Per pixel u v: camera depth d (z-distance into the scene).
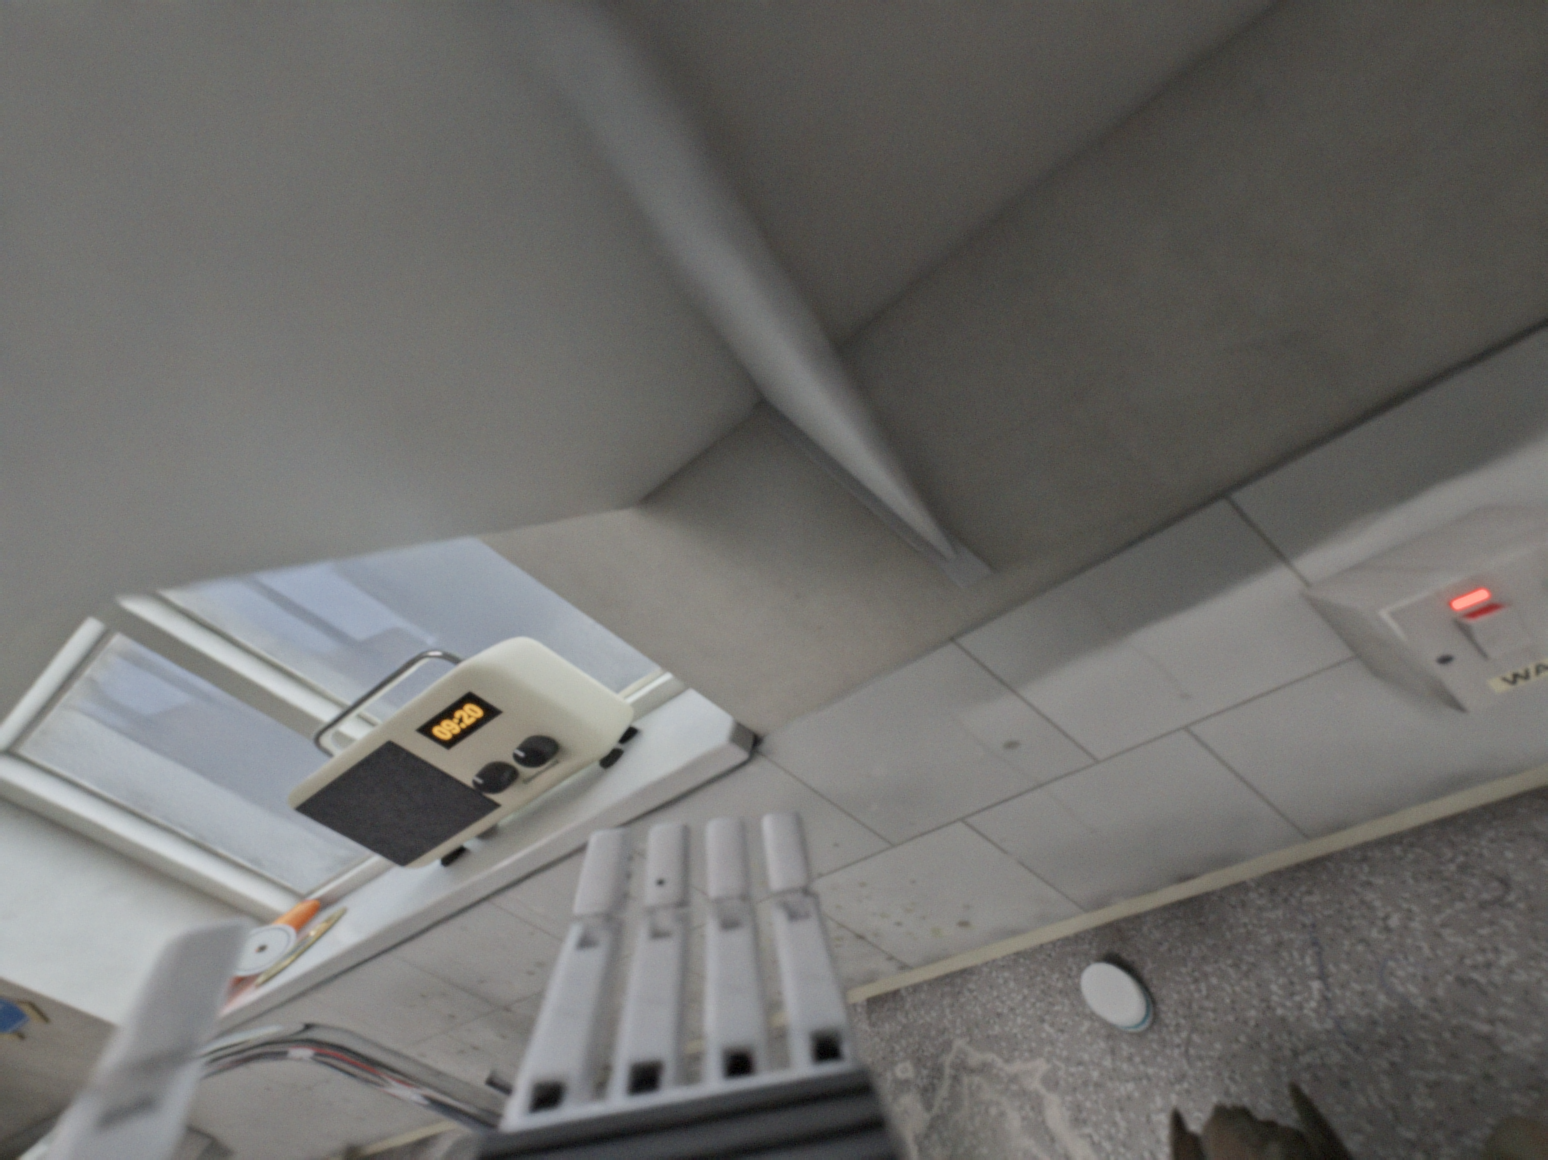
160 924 0.579
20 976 0.495
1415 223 0.178
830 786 0.296
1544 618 0.188
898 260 0.149
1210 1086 0.232
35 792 0.569
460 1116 0.357
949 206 0.133
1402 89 0.164
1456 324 0.189
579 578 0.261
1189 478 0.218
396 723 0.347
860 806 0.301
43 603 0.057
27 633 0.471
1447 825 0.260
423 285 0.050
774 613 0.261
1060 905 0.322
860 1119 0.083
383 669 0.492
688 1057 0.417
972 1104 0.279
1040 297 0.195
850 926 0.347
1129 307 0.194
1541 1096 0.182
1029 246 0.189
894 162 0.091
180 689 0.524
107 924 0.554
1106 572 0.230
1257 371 0.200
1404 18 0.158
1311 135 0.170
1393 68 0.162
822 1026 0.110
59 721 0.558
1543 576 0.182
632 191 0.052
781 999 0.389
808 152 0.071
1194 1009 0.257
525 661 0.368
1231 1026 0.244
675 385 0.124
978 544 0.237
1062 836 0.298
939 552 0.224
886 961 0.359
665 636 0.272
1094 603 0.237
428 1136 0.527
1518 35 0.157
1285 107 0.168
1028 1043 0.287
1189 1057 0.244
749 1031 0.109
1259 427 0.208
